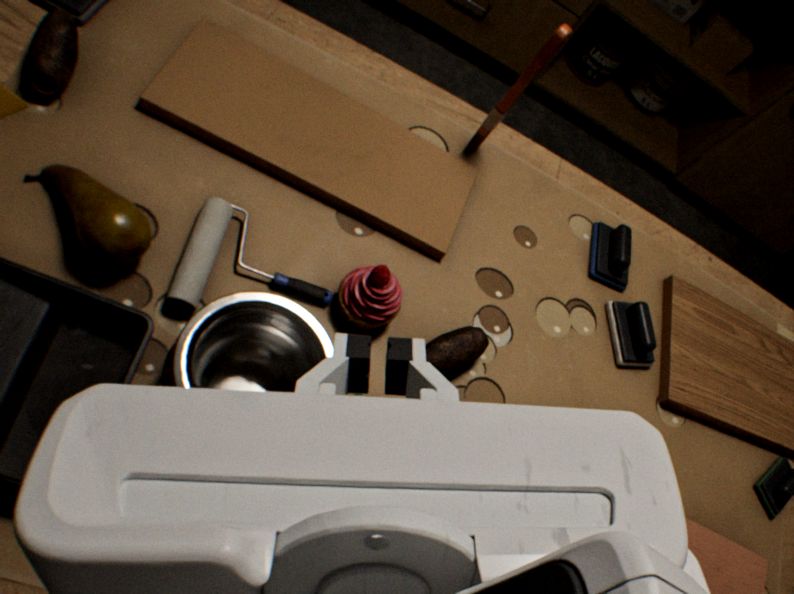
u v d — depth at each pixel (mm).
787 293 2683
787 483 883
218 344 536
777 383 960
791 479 890
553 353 759
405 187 679
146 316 486
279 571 155
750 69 2039
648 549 98
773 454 947
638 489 196
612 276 820
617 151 2279
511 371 720
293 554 150
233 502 161
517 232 773
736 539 860
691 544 777
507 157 794
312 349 507
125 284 515
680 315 869
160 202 546
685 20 1844
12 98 476
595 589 95
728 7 1825
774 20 2002
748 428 894
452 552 160
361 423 190
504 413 208
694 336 875
